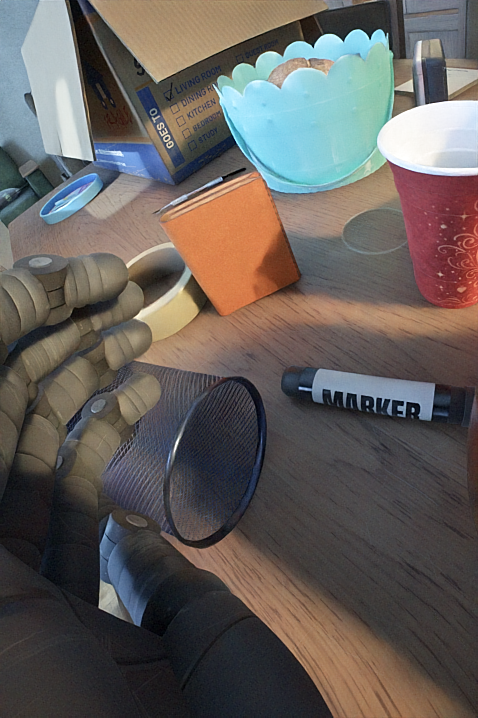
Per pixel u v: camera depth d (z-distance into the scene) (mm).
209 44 369
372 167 345
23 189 2564
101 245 431
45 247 507
